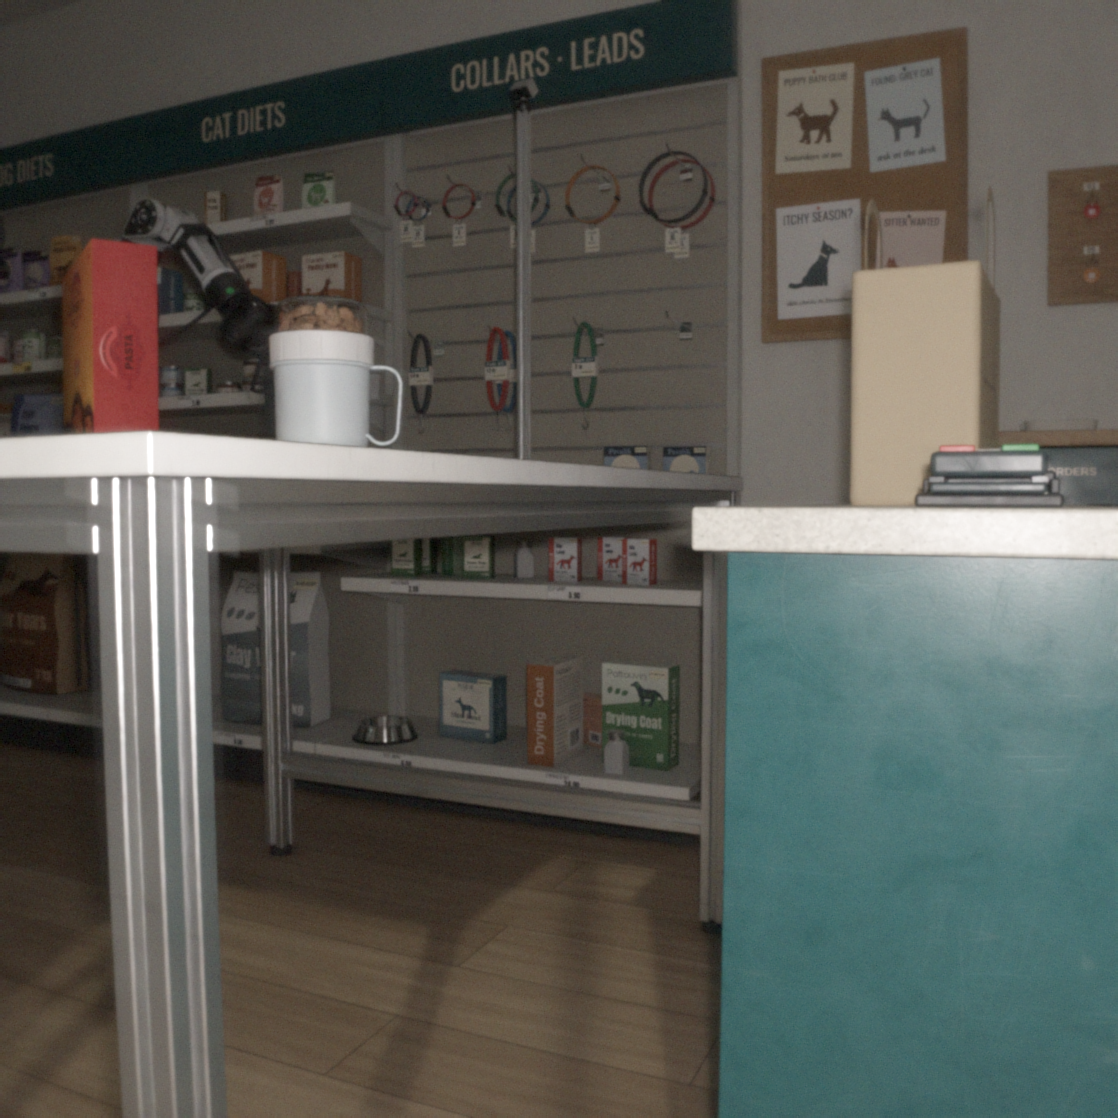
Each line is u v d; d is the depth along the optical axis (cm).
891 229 236.6
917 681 67.3
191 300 311.8
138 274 98.9
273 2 308.1
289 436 95.2
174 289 306.4
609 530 269.5
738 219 249.0
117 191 334.9
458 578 266.6
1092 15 218.4
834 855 70.1
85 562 349.3
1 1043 139.5
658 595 234.9
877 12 237.0
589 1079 133.4
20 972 161.6
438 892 198.8
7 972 161.4
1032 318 227.4
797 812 71.0
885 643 68.0
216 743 276.1
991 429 109.7
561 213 270.3
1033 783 64.6
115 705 60.0
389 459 78.2
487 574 263.3
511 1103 127.8
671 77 248.1
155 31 328.2
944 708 66.6
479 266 280.9
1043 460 69.1
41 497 61.6
